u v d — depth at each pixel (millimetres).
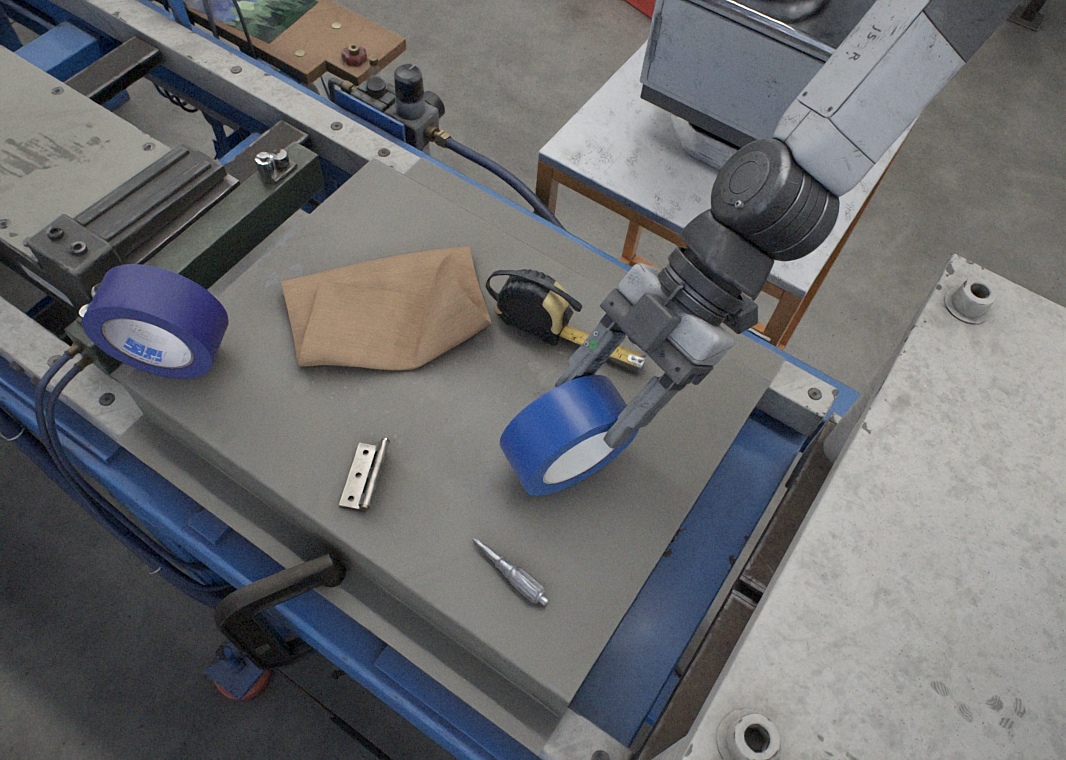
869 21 592
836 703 485
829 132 588
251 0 1367
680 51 1039
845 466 564
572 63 2487
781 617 509
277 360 844
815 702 485
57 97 1004
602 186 1126
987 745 478
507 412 828
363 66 1301
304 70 1289
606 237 2149
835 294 2095
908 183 2308
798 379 947
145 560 1120
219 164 933
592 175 1132
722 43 997
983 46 2635
